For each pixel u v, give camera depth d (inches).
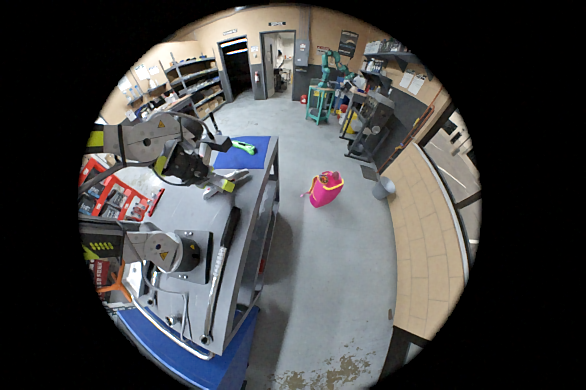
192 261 8.49
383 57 25.55
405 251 32.96
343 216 47.29
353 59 54.95
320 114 74.27
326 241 42.82
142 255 4.26
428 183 25.24
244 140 18.29
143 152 3.45
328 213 48.10
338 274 36.85
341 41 42.60
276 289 35.43
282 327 28.80
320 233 44.34
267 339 26.47
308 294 34.27
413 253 28.54
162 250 5.74
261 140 18.05
